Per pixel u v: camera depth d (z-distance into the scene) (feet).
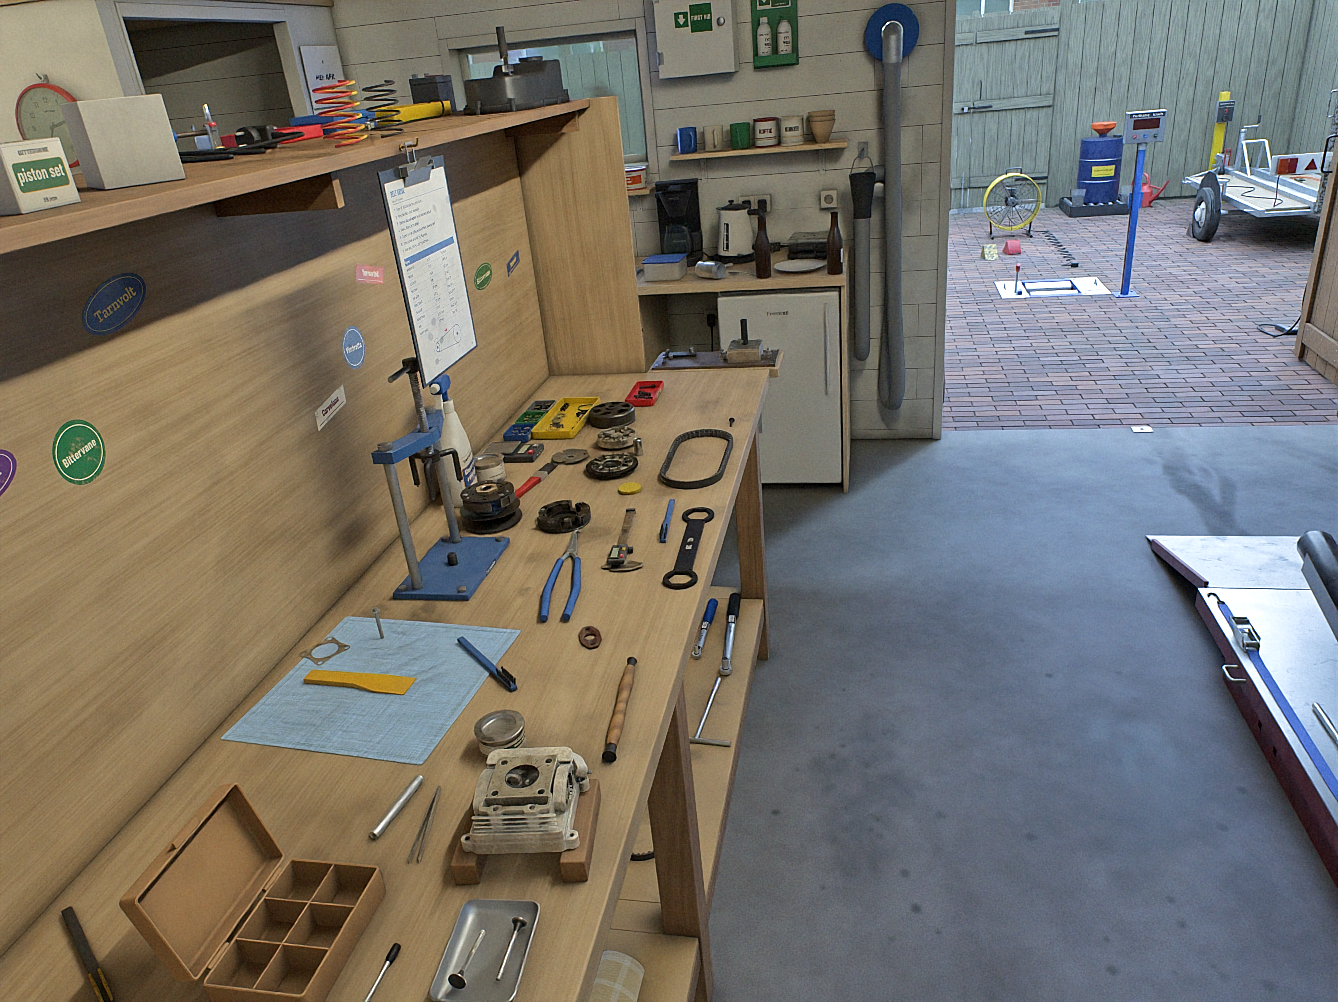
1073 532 11.319
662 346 13.900
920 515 12.080
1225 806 7.255
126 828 3.831
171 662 4.098
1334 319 14.688
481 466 6.624
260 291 4.693
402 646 4.872
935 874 6.924
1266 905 6.432
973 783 7.721
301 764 4.095
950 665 9.179
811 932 6.571
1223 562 9.808
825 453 12.698
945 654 9.347
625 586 5.226
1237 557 9.973
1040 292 21.355
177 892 3.058
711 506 6.046
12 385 3.338
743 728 7.803
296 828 3.740
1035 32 28.680
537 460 7.033
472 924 3.230
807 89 12.531
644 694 4.321
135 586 3.897
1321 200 21.442
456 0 12.875
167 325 4.073
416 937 3.210
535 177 8.173
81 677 3.630
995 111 29.885
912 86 12.280
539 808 3.324
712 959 6.448
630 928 5.866
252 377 4.633
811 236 12.576
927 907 6.670
